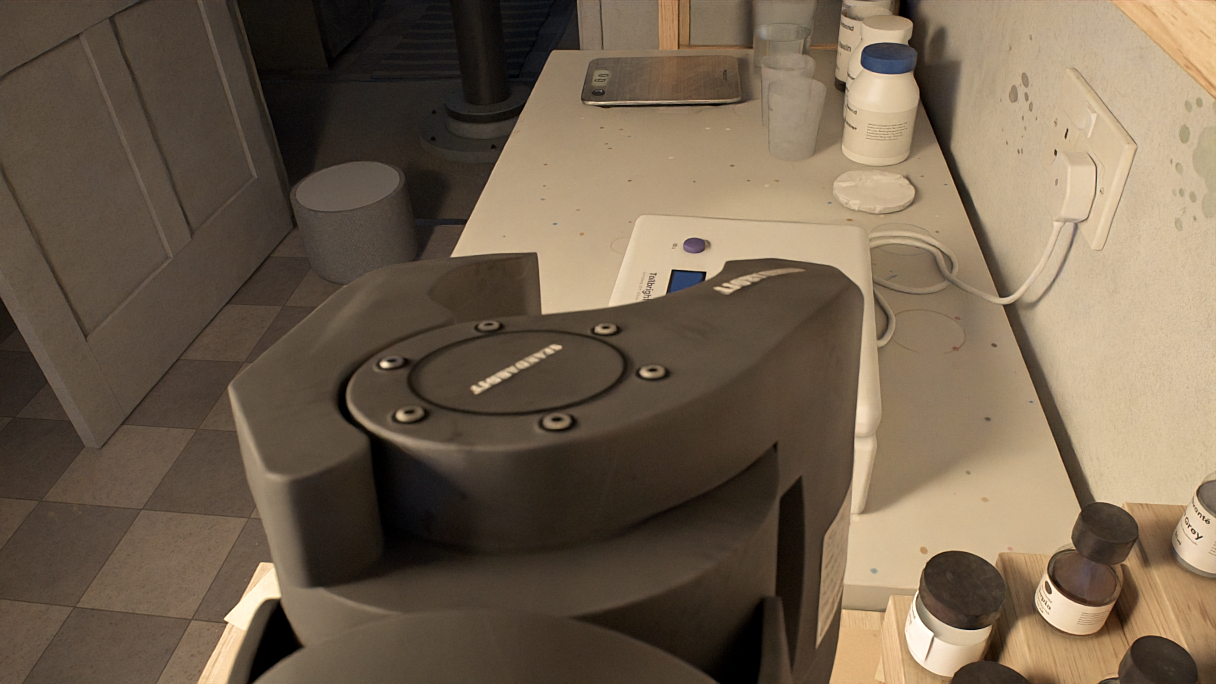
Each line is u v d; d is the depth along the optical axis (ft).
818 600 0.469
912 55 3.176
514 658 0.238
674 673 0.254
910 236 2.961
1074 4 2.318
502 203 3.312
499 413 0.318
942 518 2.008
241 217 8.174
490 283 0.560
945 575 1.473
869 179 3.215
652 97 3.888
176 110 7.214
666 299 0.437
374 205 7.644
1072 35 2.327
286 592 0.321
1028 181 2.641
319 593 0.296
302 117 11.482
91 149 6.321
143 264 6.965
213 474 6.324
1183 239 1.723
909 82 3.220
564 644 0.247
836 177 3.332
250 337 7.640
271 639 0.339
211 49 7.603
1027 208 2.642
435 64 12.700
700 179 3.377
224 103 7.851
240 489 6.191
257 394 0.344
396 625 0.256
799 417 0.393
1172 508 1.437
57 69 5.949
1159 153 1.832
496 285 0.567
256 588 1.955
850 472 0.508
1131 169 1.960
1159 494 1.778
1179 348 1.724
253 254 8.416
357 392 0.342
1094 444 2.103
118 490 6.244
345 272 7.934
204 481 6.272
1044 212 2.499
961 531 1.975
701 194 3.282
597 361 0.363
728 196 3.259
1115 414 1.997
